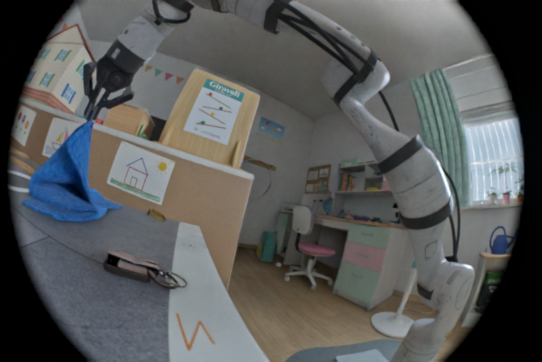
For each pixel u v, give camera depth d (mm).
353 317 820
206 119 637
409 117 1521
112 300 68
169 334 68
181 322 86
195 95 620
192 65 2308
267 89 2764
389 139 191
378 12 904
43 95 210
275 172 2857
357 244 1241
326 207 2153
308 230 1454
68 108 397
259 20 184
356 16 1068
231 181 581
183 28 1575
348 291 1118
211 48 1968
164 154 483
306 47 1714
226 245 551
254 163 2676
